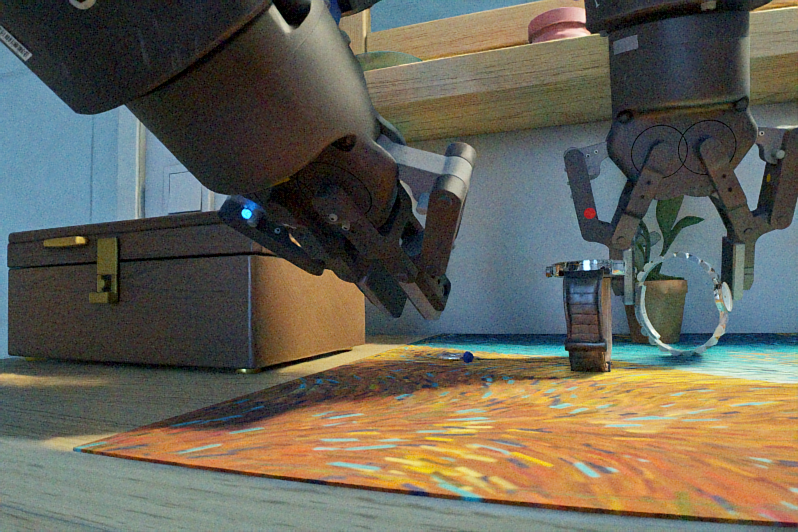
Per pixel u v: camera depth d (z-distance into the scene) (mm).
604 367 264
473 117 523
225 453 145
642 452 137
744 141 289
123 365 350
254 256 299
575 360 267
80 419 192
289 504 128
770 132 290
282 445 153
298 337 339
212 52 143
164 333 318
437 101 477
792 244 477
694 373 260
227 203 247
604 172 537
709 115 291
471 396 220
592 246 538
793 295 475
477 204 580
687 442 144
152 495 142
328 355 394
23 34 123
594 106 495
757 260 486
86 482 151
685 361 303
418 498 118
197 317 309
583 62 428
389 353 388
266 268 309
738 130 289
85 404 220
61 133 2144
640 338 410
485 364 317
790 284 476
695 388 221
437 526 115
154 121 158
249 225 247
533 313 555
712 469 121
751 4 271
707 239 502
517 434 159
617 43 289
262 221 252
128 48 124
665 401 198
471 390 234
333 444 153
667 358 319
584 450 141
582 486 115
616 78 298
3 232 2204
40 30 120
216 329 304
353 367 316
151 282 324
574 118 530
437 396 222
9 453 163
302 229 225
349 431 167
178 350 314
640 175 305
